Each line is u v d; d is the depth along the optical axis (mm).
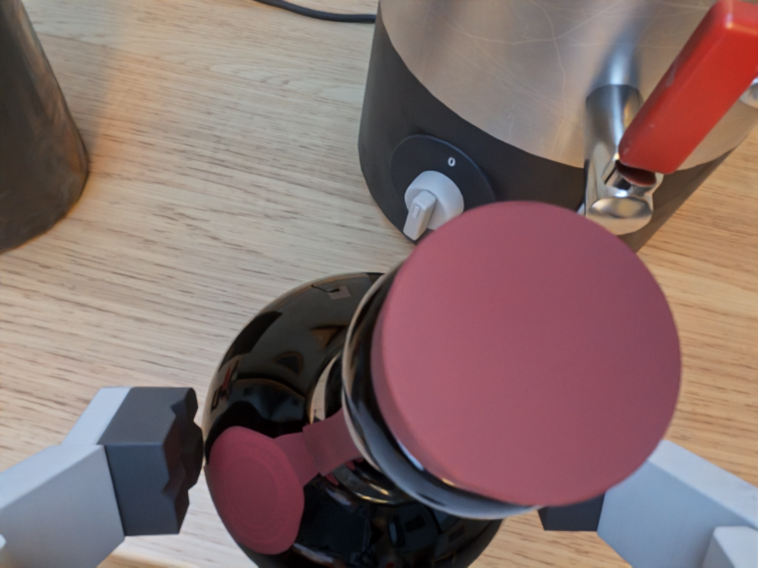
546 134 251
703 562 76
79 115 394
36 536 76
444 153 289
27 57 281
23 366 307
